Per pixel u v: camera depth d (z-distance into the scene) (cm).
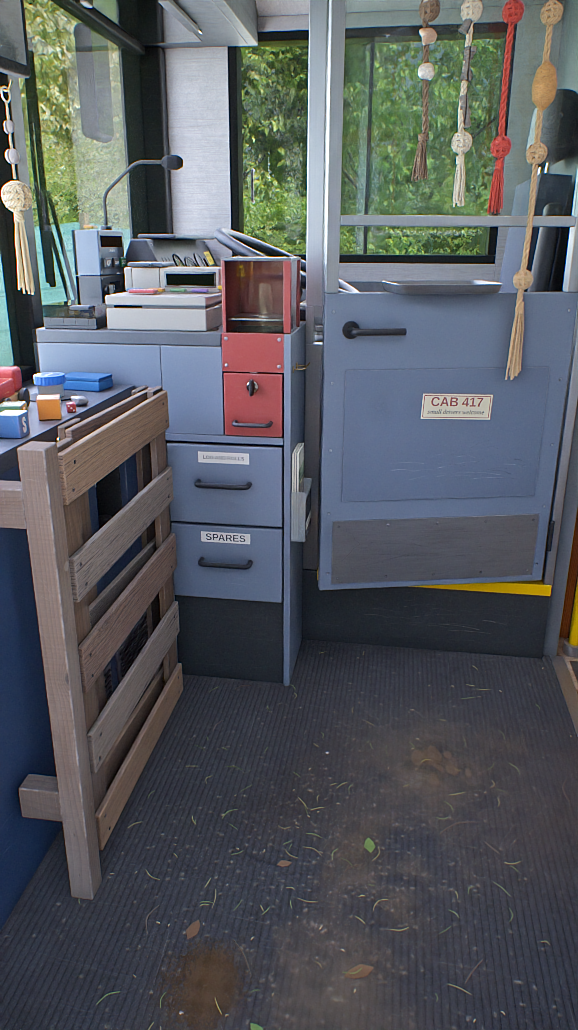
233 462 171.2
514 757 163.4
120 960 117.0
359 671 196.1
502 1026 107.3
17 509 104.8
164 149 248.2
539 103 152.5
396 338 169.6
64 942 120.0
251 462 170.6
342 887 130.4
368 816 146.5
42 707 132.6
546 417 179.8
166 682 174.1
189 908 126.2
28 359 175.4
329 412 173.7
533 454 182.3
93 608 134.7
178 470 174.0
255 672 190.7
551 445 182.1
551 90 150.8
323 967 116.0
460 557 189.8
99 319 168.8
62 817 122.5
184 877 132.3
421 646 206.5
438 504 184.4
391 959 117.3
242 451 170.0
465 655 203.8
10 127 132.9
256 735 170.6
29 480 102.8
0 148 160.5
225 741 168.5
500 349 173.0
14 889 125.9
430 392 174.3
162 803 149.8
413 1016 108.6
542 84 150.4
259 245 238.0
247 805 149.3
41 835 134.9
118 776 141.1
